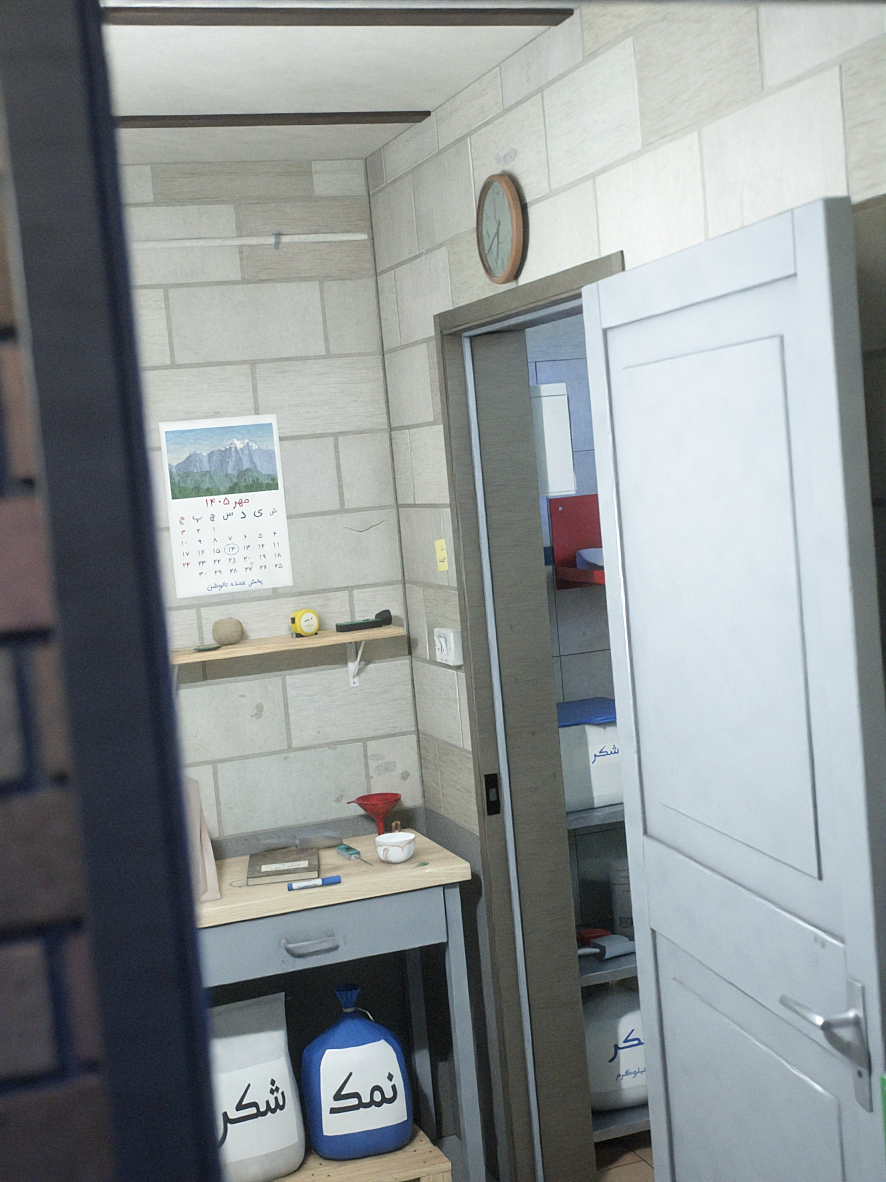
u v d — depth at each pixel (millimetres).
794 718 2268
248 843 4190
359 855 4036
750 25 2407
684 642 2627
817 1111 2334
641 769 2895
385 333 4210
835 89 2223
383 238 4140
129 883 780
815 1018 2164
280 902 3747
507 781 3885
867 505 2064
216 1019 3937
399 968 4340
